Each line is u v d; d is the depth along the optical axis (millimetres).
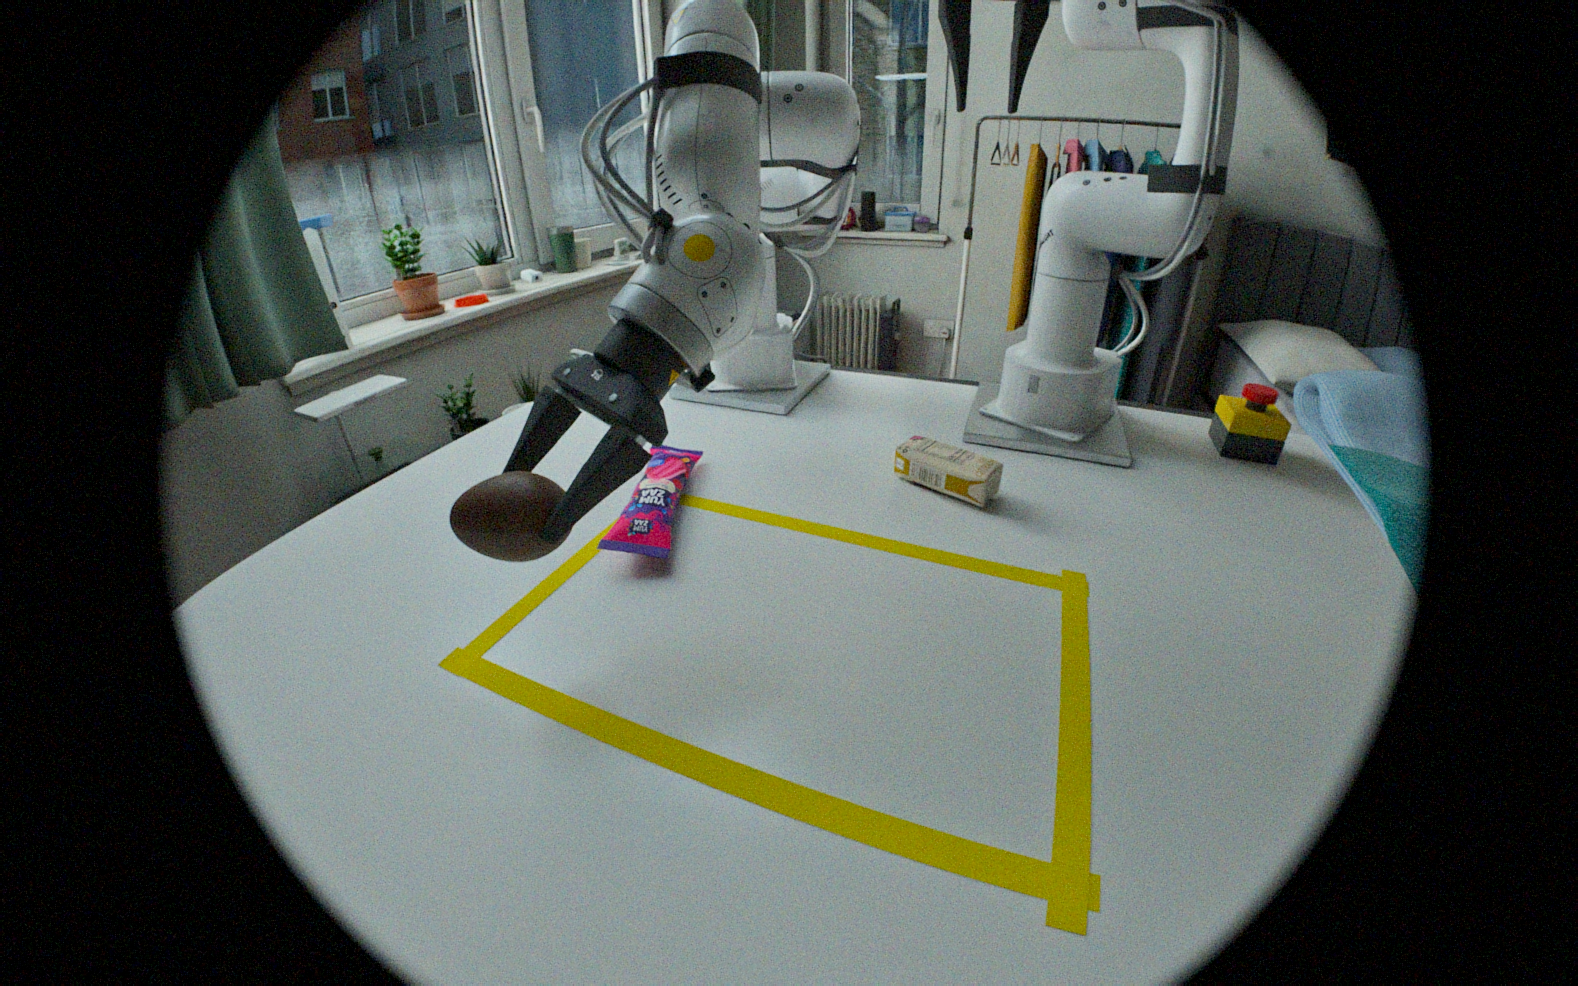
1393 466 992
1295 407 1394
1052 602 418
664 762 311
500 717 337
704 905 244
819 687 357
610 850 266
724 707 345
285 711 328
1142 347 1924
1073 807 278
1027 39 367
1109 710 331
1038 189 1779
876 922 236
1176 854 249
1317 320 1939
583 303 1780
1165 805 273
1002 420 678
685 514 537
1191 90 432
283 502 1050
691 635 399
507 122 1580
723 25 394
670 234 363
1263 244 1916
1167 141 1968
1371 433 1128
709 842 271
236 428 938
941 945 225
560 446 675
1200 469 590
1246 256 1962
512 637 398
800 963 221
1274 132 1777
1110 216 524
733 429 706
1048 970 211
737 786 298
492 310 1425
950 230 2470
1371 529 475
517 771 304
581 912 239
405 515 545
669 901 245
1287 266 1909
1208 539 478
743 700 349
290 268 872
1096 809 276
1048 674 359
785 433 693
